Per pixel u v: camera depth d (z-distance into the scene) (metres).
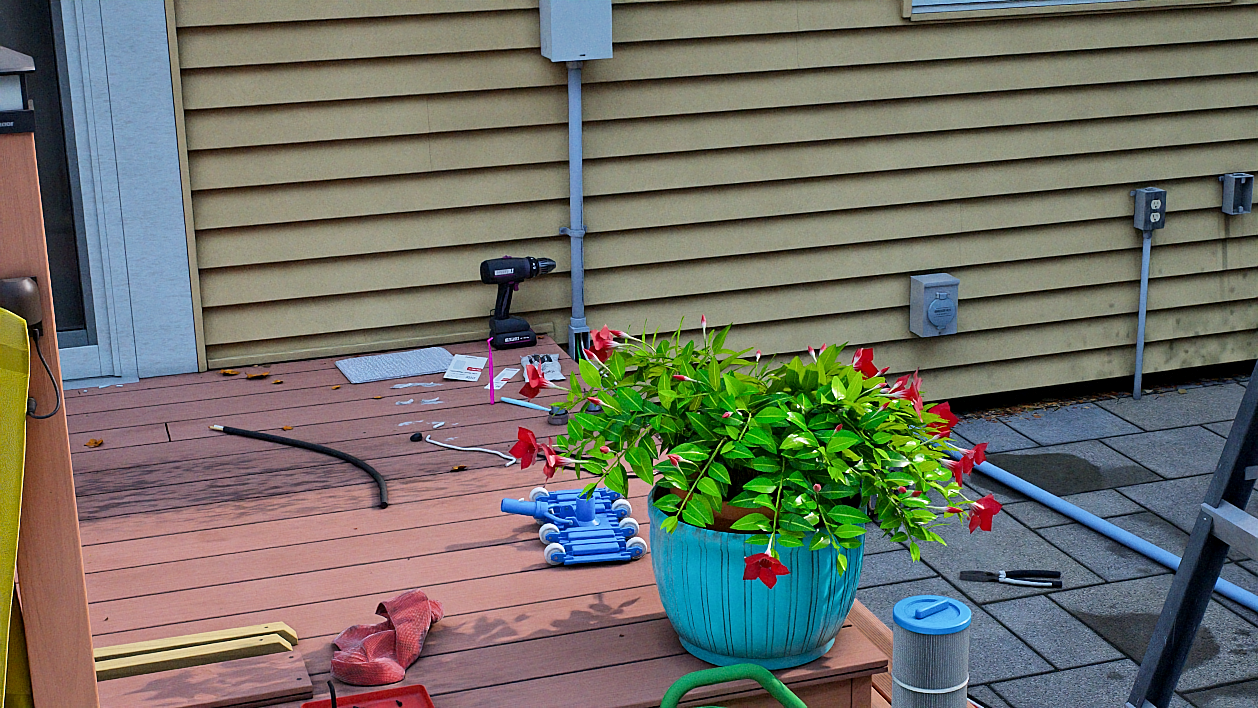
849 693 3.036
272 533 3.600
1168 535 4.550
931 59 5.084
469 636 3.131
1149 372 5.609
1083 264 5.439
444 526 3.617
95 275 4.517
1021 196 5.313
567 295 4.935
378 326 4.785
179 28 4.436
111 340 4.566
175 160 4.493
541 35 4.699
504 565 3.424
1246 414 2.385
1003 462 5.076
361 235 4.712
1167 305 5.564
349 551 3.503
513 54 4.714
